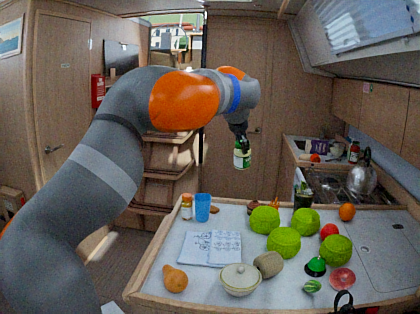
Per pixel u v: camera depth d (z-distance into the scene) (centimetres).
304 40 198.3
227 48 225.6
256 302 60.6
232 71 81.8
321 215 104.3
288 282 67.6
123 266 185.8
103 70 199.2
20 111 118.9
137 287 61.3
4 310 107.5
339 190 135.3
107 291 156.7
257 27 215.4
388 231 88.1
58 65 139.4
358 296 58.0
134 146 43.4
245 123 95.9
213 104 50.8
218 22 219.1
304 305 58.1
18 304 23.4
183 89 45.3
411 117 96.4
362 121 156.8
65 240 38.0
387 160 146.0
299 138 231.7
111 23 196.7
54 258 29.7
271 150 247.9
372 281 62.8
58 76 141.6
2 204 133.1
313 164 156.8
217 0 161.4
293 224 91.7
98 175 36.9
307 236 90.0
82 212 36.5
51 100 138.4
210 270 73.1
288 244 75.8
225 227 96.2
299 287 65.2
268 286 66.4
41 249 29.5
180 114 46.1
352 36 94.9
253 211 95.0
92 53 177.9
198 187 224.7
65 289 27.6
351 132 215.2
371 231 89.7
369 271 67.5
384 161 150.2
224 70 81.7
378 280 62.6
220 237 87.4
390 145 117.3
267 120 239.4
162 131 50.4
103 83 194.6
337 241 74.0
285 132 241.1
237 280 60.5
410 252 72.4
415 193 108.8
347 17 89.5
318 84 223.7
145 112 47.1
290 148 192.6
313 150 185.8
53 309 25.0
